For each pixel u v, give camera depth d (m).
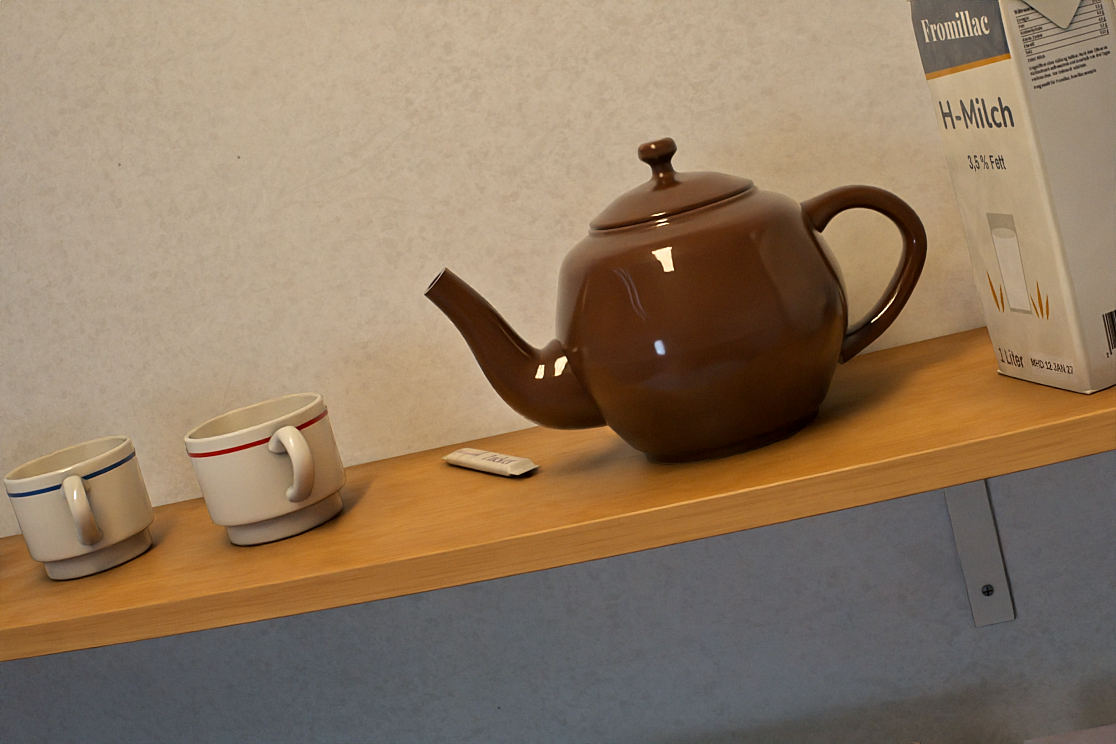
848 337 0.859
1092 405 0.739
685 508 0.761
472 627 1.028
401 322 0.996
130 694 1.075
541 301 0.982
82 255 1.018
